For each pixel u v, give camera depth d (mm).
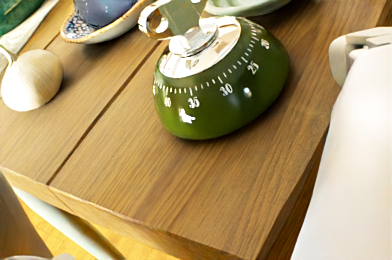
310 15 318
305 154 240
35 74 391
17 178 372
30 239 168
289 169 238
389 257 52
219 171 260
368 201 59
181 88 266
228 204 242
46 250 184
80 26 466
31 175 348
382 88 77
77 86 408
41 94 397
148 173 287
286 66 275
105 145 328
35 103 401
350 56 144
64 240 1549
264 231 220
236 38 266
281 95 278
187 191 261
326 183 68
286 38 313
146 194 275
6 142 404
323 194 67
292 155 243
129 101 351
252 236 222
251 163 253
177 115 274
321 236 61
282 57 276
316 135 245
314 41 297
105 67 407
